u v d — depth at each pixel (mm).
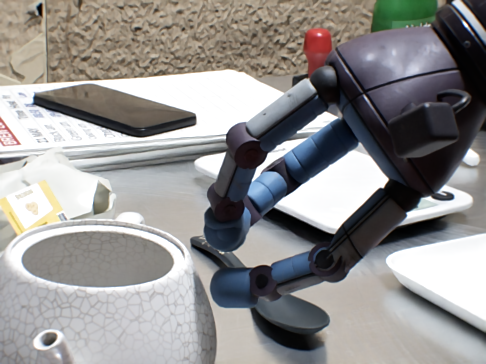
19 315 631
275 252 901
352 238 630
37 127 1096
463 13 623
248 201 671
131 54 1470
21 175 834
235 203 646
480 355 754
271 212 980
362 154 1071
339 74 619
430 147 557
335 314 802
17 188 826
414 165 618
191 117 1112
